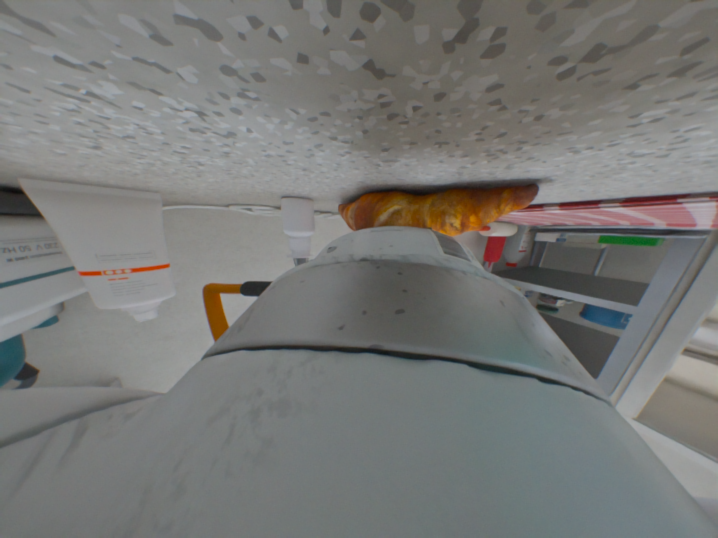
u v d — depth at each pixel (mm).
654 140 51
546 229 458
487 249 675
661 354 792
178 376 386
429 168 80
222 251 360
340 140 57
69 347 301
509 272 836
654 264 790
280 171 92
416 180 101
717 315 2768
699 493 760
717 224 243
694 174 77
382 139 55
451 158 68
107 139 61
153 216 172
